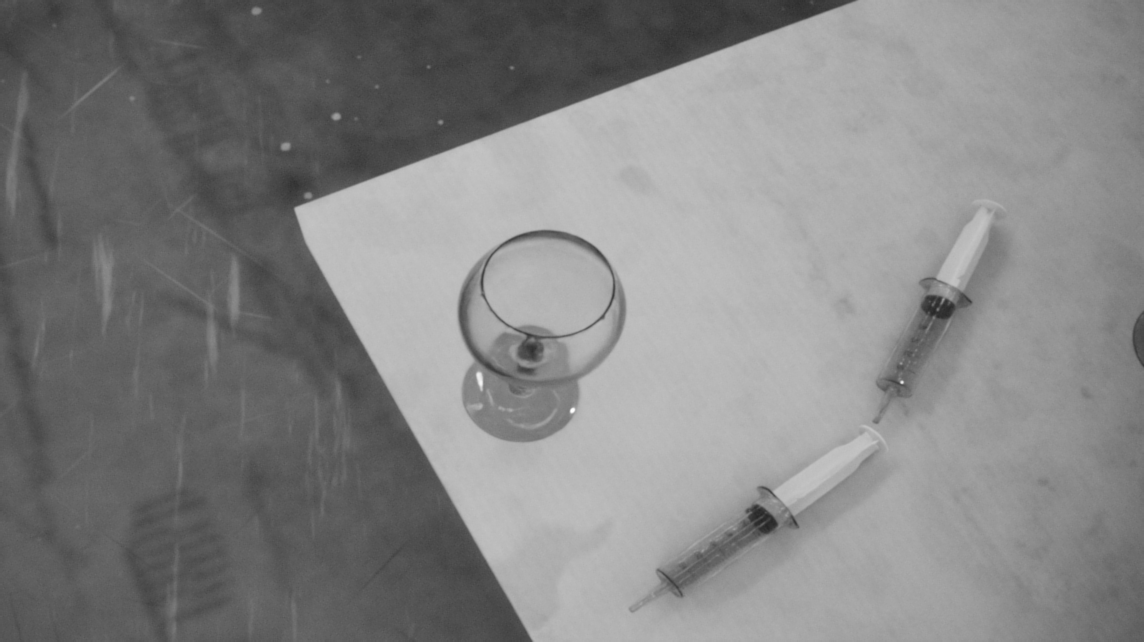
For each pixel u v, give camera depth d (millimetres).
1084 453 795
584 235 856
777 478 787
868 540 771
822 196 870
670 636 746
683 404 807
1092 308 837
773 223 861
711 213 864
